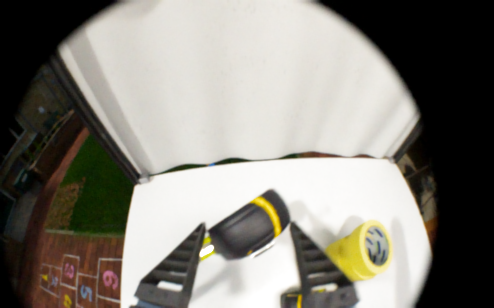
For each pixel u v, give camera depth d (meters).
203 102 0.305
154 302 0.081
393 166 0.397
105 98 0.248
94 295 1.102
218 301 0.308
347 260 0.220
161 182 0.483
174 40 0.176
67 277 1.200
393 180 0.369
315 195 0.395
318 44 0.161
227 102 0.317
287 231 0.362
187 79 0.253
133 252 0.384
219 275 0.336
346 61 0.177
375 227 0.196
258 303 0.295
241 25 0.157
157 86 0.266
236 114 0.348
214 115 0.342
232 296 0.310
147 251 0.382
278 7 0.113
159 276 0.105
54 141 2.360
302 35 0.152
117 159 0.381
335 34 0.128
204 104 0.310
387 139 0.337
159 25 0.146
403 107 0.202
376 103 0.234
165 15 0.128
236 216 0.117
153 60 0.211
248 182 0.442
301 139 0.418
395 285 0.216
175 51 0.197
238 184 0.442
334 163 0.438
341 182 0.402
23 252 1.439
